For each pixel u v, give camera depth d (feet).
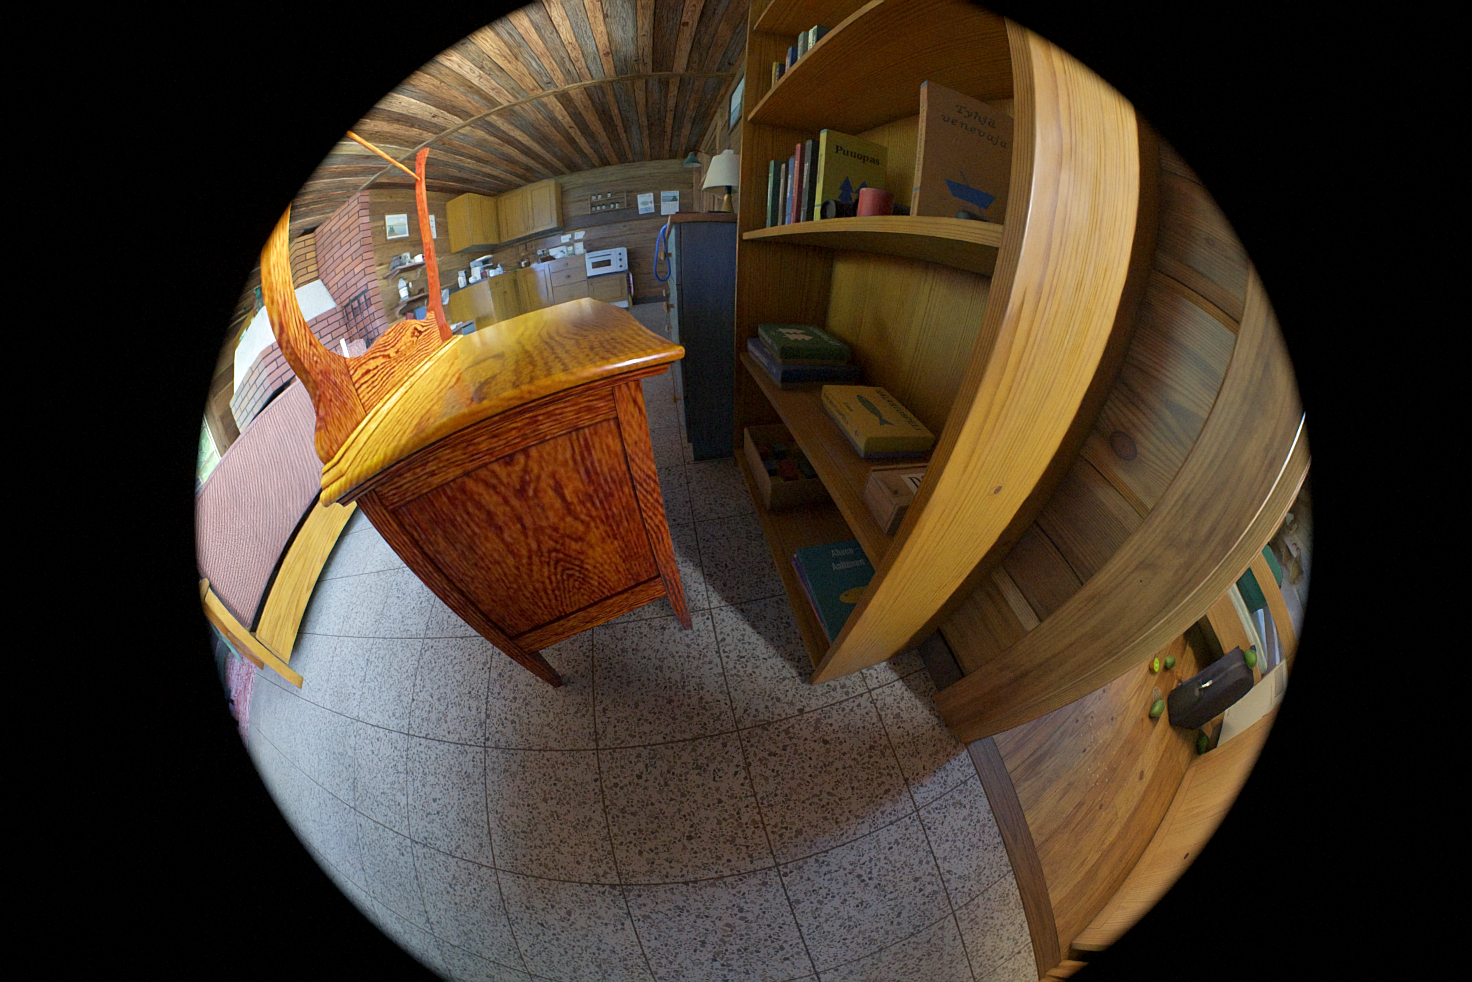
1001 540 1.222
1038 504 1.101
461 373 0.920
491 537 1.051
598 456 1.152
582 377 0.803
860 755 1.740
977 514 0.964
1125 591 0.700
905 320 1.790
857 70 0.486
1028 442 0.759
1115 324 0.474
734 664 2.217
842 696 2.054
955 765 1.602
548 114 2.606
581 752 1.636
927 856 1.143
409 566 0.824
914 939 0.645
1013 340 0.493
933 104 0.338
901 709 1.959
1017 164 0.225
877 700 2.021
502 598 1.248
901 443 1.612
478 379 0.823
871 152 1.004
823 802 1.520
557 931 0.585
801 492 2.884
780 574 2.515
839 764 1.704
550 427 0.954
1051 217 0.275
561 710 1.823
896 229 0.671
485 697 1.746
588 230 9.902
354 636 1.635
